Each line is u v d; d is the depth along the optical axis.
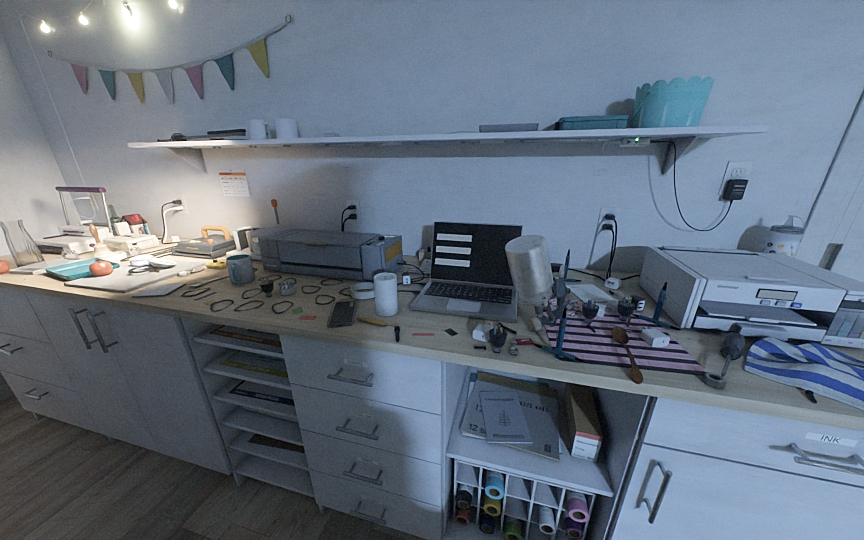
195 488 1.296
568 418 0.988
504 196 1.258
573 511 0.893
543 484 1.003
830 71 0.892
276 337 1.042
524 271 0.695
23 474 1.359
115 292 1.063
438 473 0.908
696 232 1.121
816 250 1.036
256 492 1.279
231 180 1.590
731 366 0.665
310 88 1.318
